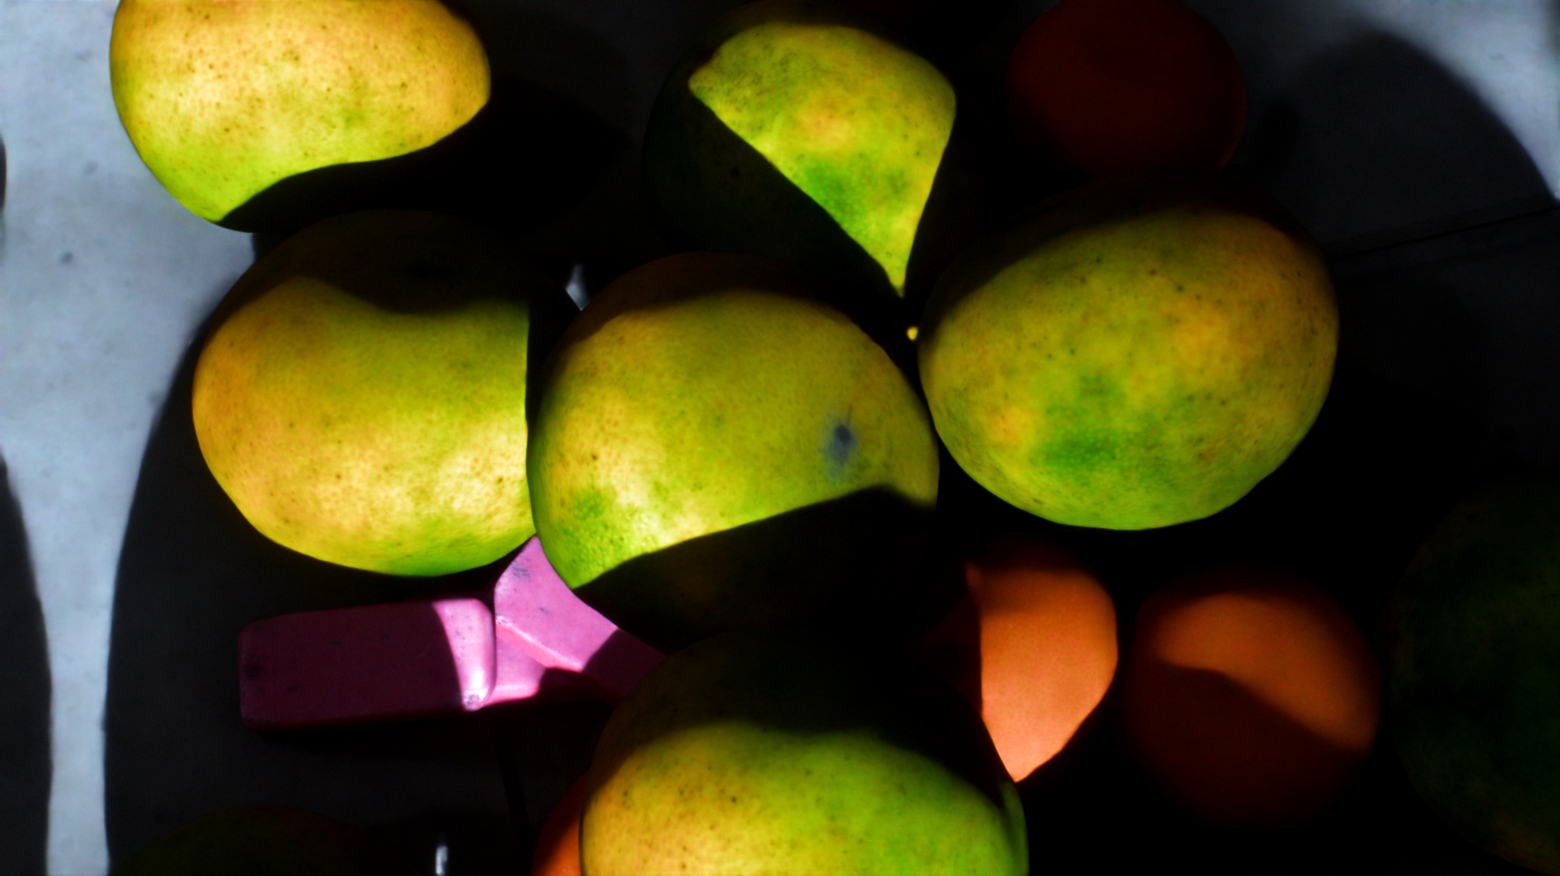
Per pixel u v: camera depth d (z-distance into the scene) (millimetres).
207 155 471
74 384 511
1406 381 512
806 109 448
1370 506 498
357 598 488
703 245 467
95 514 497
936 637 443
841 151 447
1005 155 539
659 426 397
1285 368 414
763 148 450
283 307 440
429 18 479
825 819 354
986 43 554
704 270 417
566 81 549
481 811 467
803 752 359
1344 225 531
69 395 510
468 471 435
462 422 432
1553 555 425
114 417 508
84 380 512
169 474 501
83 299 521
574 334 416
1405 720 440
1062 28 511
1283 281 414
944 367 428
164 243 528
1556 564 424
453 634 455
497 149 540
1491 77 549
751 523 398
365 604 488
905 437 424
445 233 460
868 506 412
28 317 519
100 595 488
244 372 438
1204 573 453
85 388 511
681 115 464
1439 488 500
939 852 360
